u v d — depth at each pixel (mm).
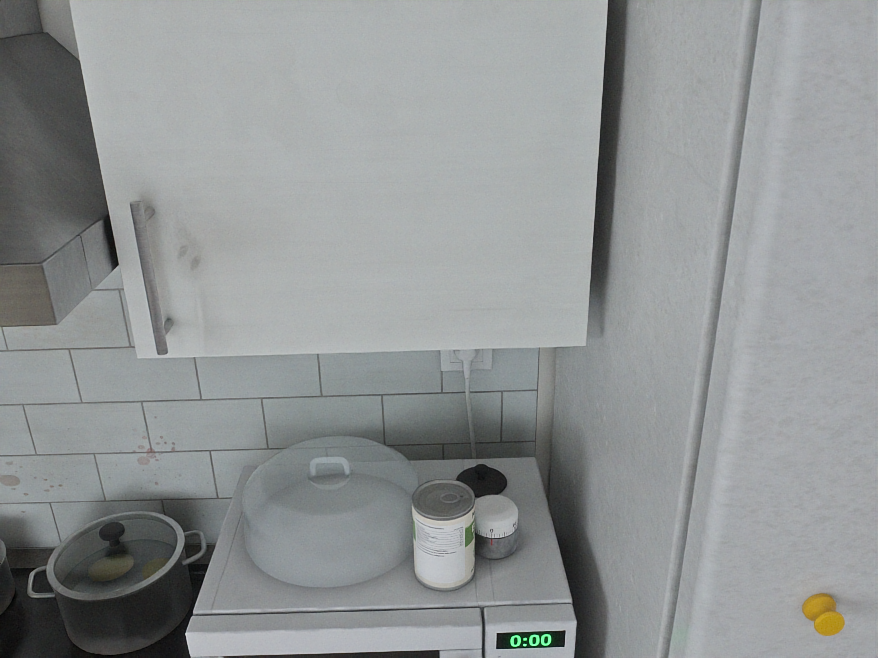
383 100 768
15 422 1289
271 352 880
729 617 610
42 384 1260
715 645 622
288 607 904
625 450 816
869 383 525
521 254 838
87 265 765
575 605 1121
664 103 653
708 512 579
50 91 924
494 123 780
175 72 753
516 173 801
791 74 441
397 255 835
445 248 833
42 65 957
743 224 500
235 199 806
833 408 532
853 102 447
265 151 786
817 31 430
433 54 751
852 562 590
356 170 797
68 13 1033
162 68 751
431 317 866
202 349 876
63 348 1236
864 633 621
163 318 860
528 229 826
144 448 1315
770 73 454
